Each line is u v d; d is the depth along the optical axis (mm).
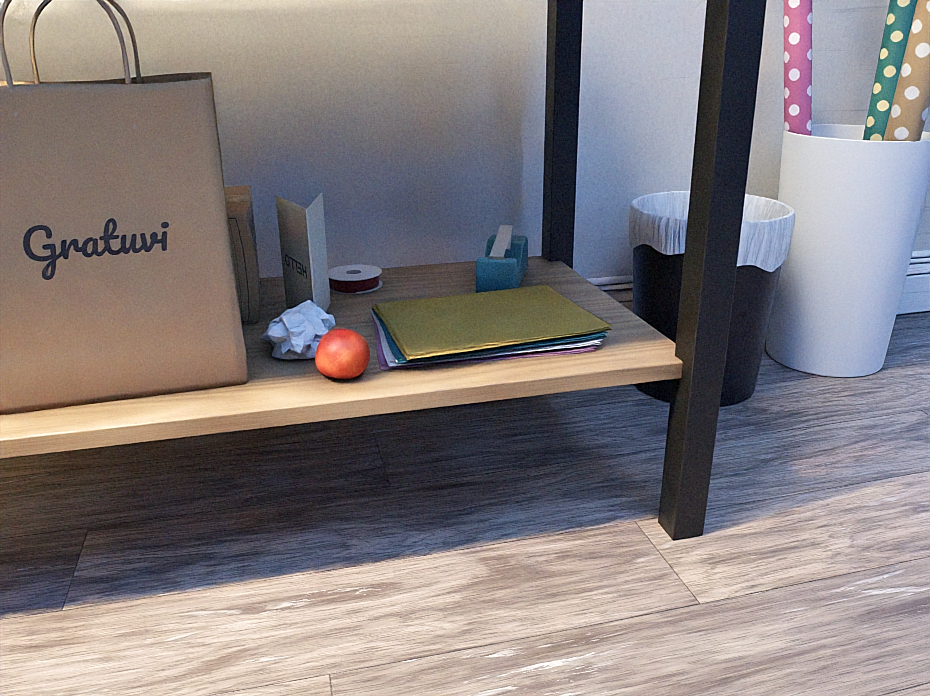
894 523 932
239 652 752
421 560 884
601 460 1086
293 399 770
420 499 1001
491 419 1207
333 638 769
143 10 1105
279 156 1223
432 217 1318
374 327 958
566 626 781
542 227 1239
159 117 693
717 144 740
